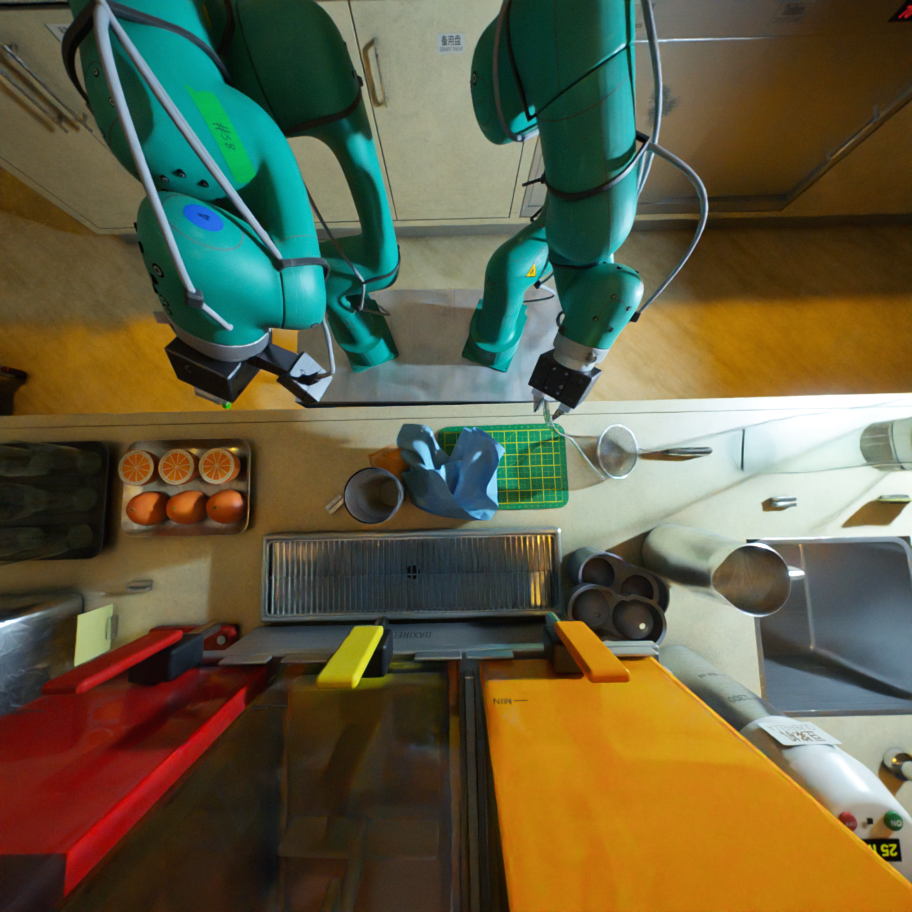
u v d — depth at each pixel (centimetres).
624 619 46.8
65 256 156.5
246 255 20.3
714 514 55.8
